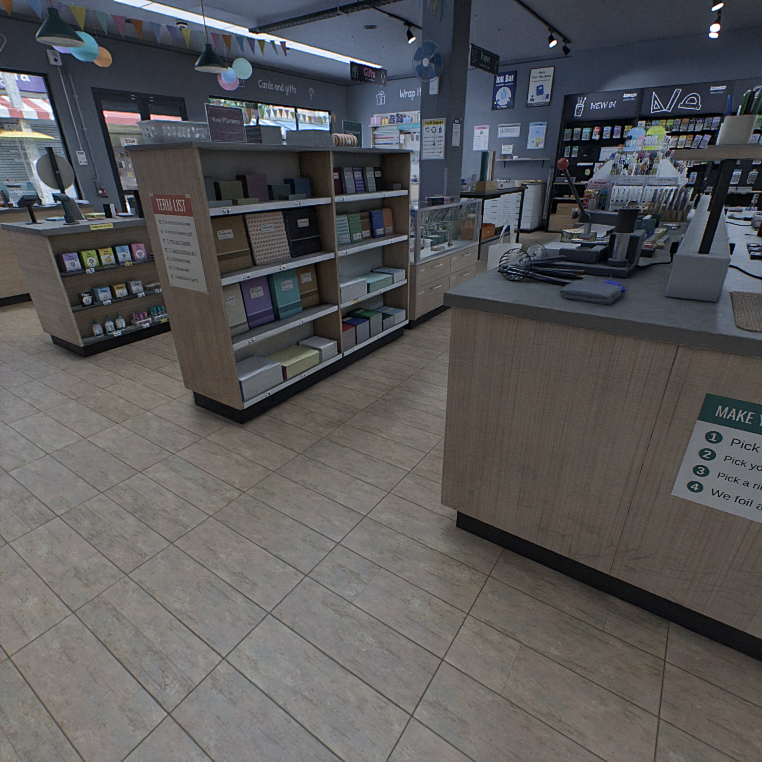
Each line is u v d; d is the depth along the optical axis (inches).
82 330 127.48
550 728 42.35
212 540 64.25
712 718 42.94
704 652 48.71
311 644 50.12
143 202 81.85
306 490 73.91
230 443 86.81
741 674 46.58
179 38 263.22
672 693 45.00
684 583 48.47
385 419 94.29
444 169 221.09
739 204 284.35
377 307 138.34
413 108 382.17
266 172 92.06
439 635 50.85
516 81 331.80
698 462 43.04
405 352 127.95
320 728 42.58
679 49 276.32
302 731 42.37
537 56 318.73
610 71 299.01
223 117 80.04
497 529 61.69
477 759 40.21
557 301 46.86
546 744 41.18
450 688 45.69
